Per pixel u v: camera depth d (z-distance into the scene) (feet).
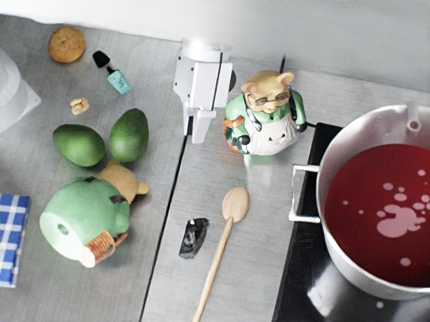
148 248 4.561
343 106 4.926
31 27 5.197
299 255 4.277
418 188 4.200
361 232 4.102
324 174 4.001
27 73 5.051
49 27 5.194
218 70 3.941
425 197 4.174
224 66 3.949
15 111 4.817
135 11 1.187
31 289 4.464
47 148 4.829
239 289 4.455
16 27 5.199
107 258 4.538
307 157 4.786
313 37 1.151
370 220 4.129
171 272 4.500
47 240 4.585
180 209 4.657
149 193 4.701
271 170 4.753
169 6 1.157
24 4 1.230
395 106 4.056
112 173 4.503
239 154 4.799
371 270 4.017
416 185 4.207
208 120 4.063
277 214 4.638
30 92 4.972
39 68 5.065
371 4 1.053
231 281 4.475
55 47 5.011
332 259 4.233
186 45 3.922
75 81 5.021
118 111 4.928
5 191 4.715
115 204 4.361
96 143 4.630
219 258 4.495
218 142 4.833
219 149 4.814
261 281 4.473
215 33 1.196
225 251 4.549
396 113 4.086
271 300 4.427
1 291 4.459
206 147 4.820
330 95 4.959
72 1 1.196
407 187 4.203
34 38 5.160
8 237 4.569
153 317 4.393
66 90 4.995
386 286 3.765
